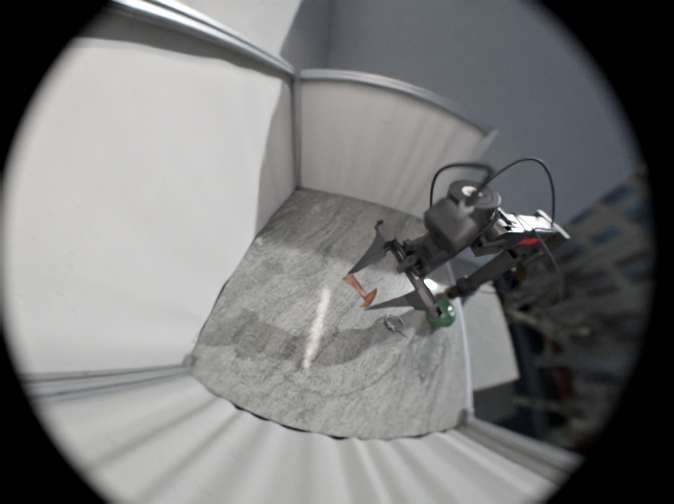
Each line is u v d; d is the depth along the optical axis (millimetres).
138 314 117
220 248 337
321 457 106
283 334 326
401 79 484
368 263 197
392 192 696
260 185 454
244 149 300
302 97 386
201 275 286
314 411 209
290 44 216
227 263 382
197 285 274
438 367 271
